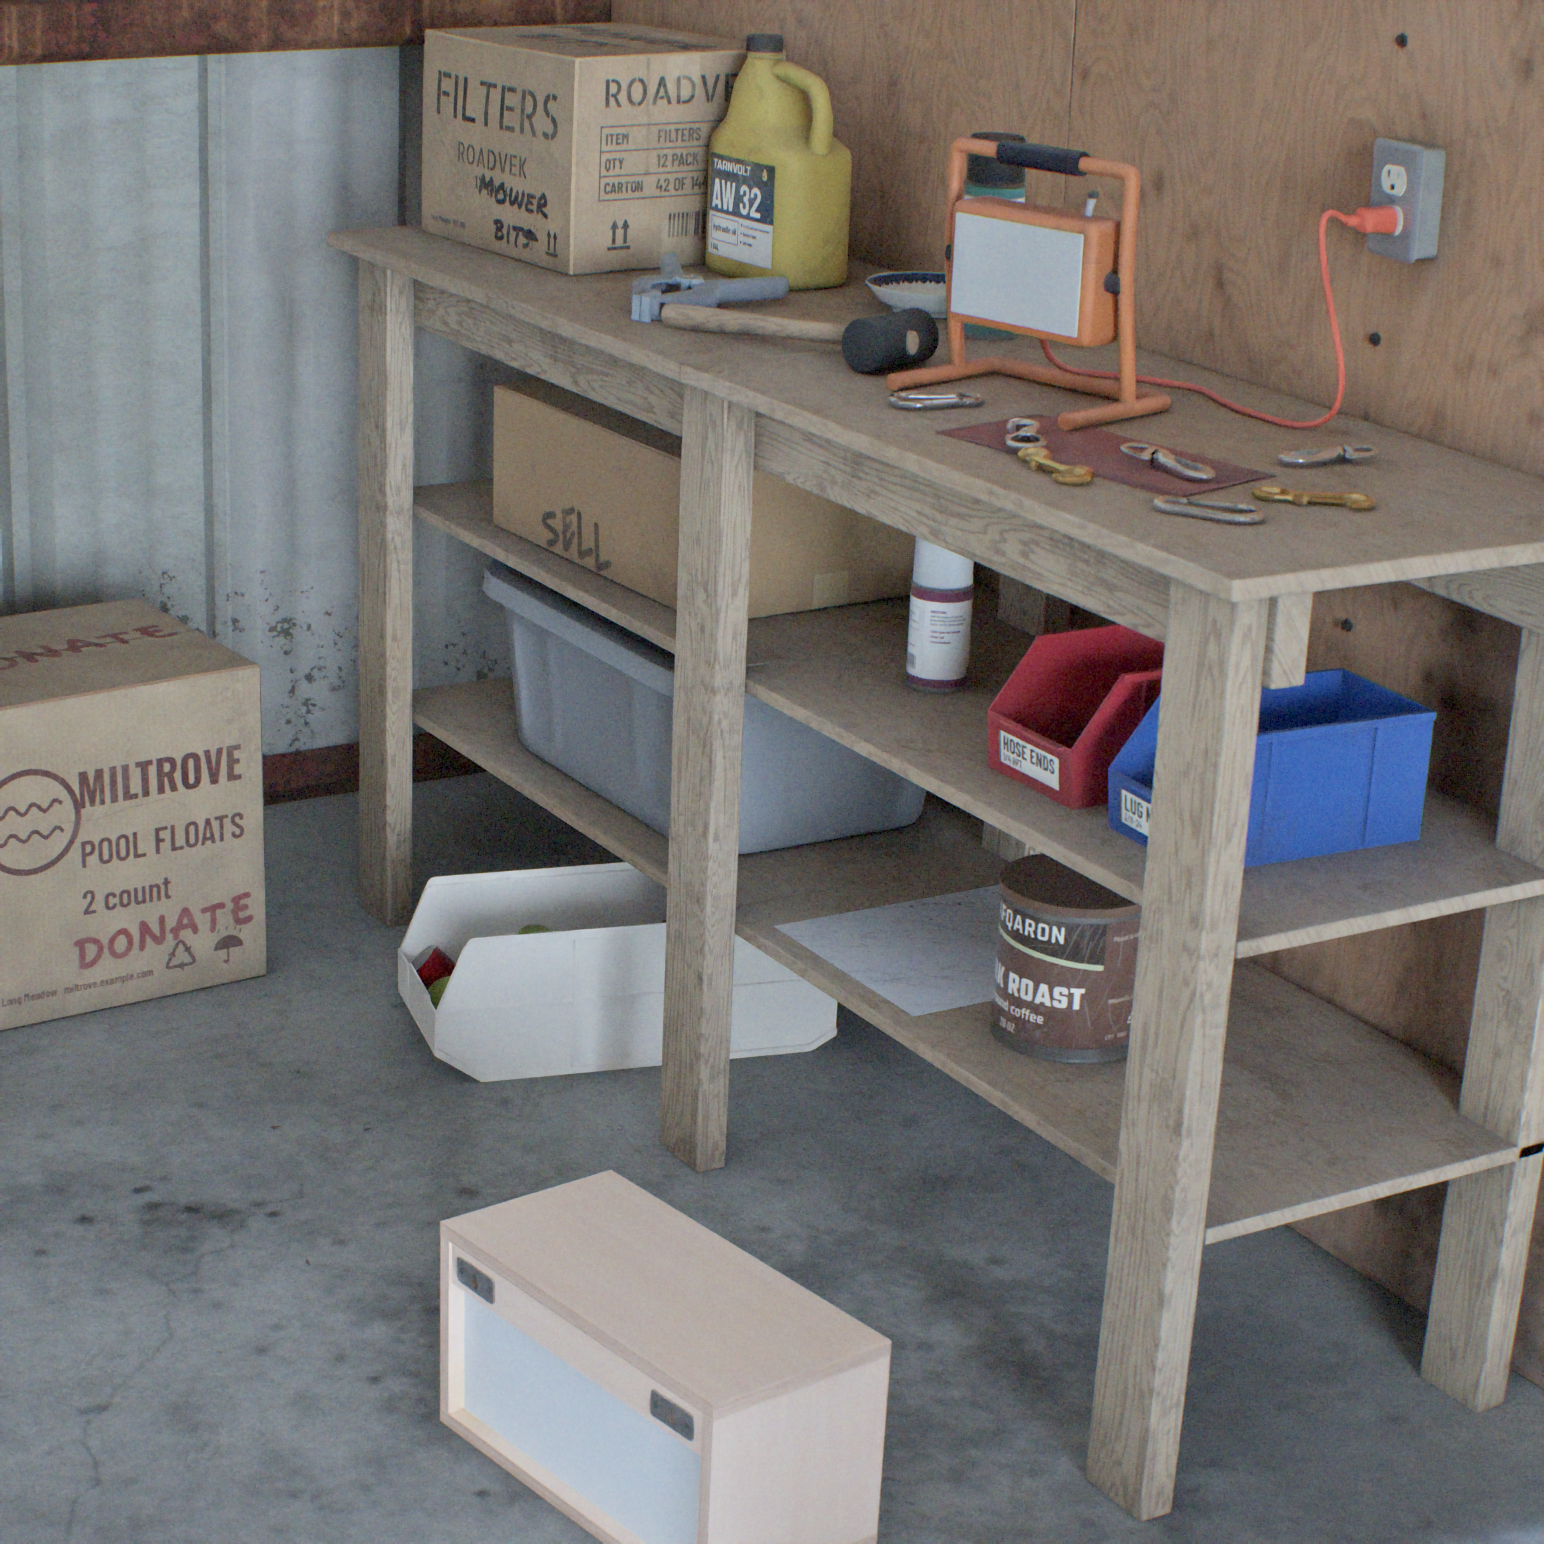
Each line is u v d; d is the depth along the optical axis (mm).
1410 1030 3256
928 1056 3211
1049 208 3089
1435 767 3156
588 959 3803
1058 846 2953
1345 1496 2990
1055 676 3155
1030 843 2992
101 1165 3588
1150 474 2879
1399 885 2879
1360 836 2960
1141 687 3034
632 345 3364
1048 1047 3180
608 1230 2997
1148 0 3337
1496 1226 3066
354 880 4435
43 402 4387
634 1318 2839
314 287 4512
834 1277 3384
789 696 3353
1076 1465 3037
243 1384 3143
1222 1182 2936
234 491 4592
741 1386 2732
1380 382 3129
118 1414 3082
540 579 3793
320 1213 3493
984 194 3387
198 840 3979
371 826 4262
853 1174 3615
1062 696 3169
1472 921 3146
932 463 2905
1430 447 3037
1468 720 3102
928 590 3339
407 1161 3618
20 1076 3804
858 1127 3731
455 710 4185
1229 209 3285
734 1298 2878
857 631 3585
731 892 3492
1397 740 2938
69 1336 3222
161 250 4385
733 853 3475
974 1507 2964
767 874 3651
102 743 3862
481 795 4775
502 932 3976
